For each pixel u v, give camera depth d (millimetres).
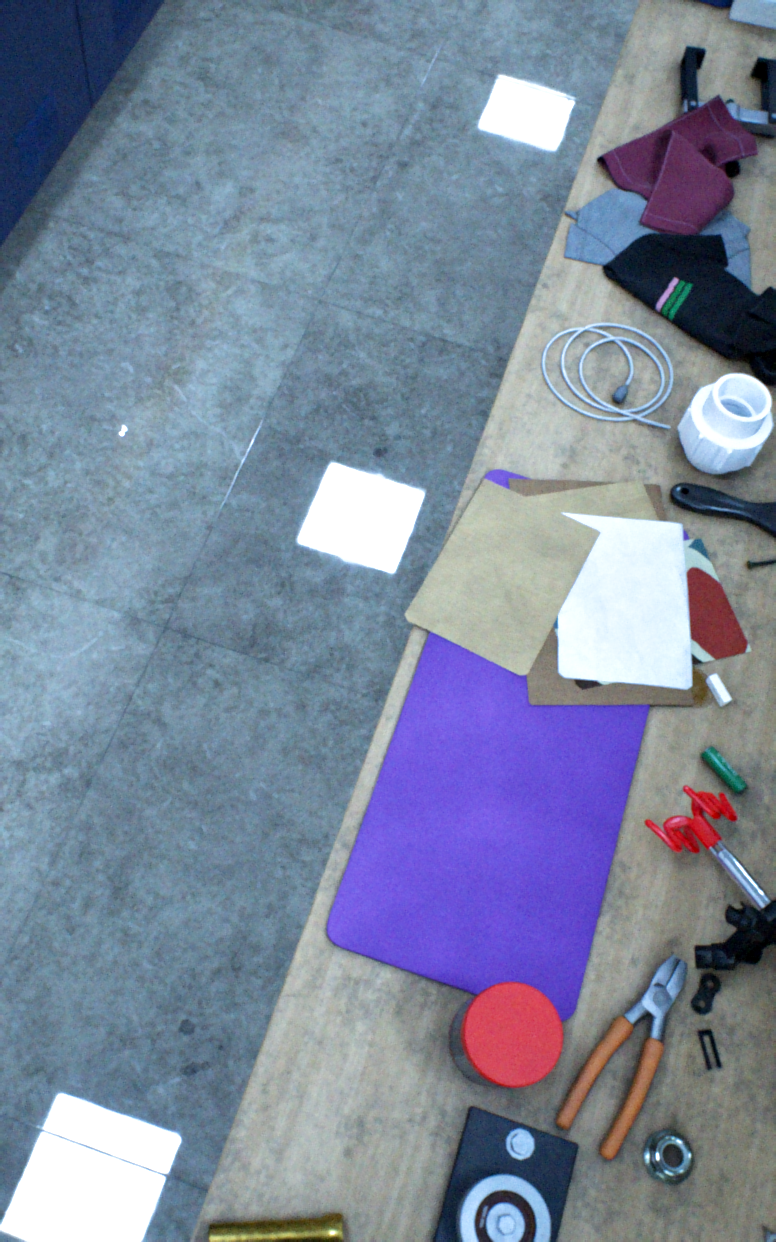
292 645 2090
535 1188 915
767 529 1241
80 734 1981
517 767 1101
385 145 2669
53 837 1899
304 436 2293
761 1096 993
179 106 2664
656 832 1013
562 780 1099
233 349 2371
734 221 1433
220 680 2048
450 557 1194
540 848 1068
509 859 1060
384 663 2091
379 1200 932
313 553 2178
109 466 2222
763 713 1154
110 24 2430
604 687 1144
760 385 1216
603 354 1339
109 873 1882
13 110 2167
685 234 1400
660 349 1347
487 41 2859
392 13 2873
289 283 2462
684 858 1081
